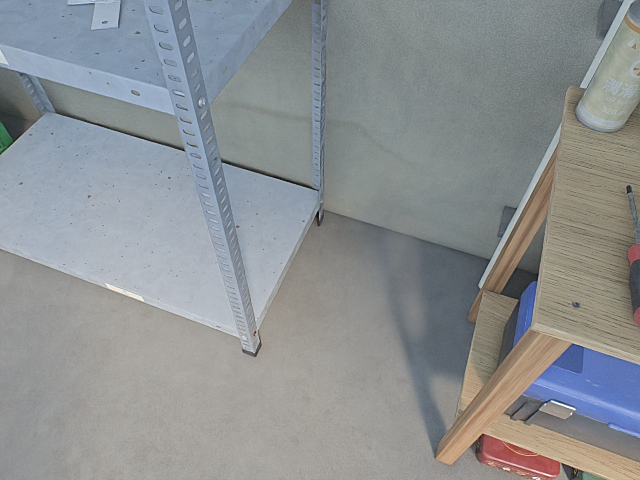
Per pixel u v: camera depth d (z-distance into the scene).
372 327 1.264
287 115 1.246
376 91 1.093
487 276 1.159
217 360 1.209
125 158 1.443
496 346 1.061
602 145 0.685
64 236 1.279
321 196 1.369
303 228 1.301
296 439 1.104
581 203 0.623
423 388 1.173
